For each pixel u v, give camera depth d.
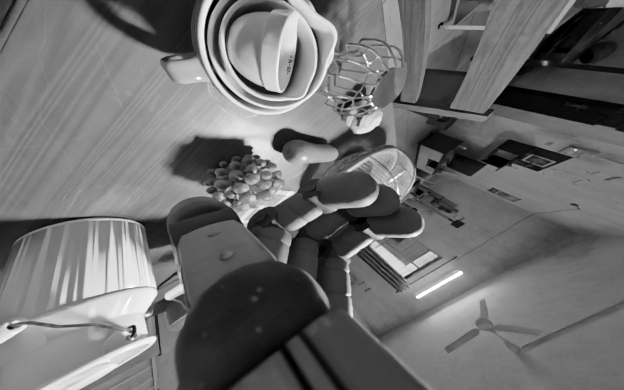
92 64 0.140
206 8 0.106
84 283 0.177
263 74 0.128
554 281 2.355
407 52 0.387
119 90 0.160
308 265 0.058
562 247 2.873
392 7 0.922
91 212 0.234
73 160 0.181
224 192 0.271
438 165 3.073
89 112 0.160
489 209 3.619
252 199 0.243
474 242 3.574
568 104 2.413
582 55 2.285
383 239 4.458
